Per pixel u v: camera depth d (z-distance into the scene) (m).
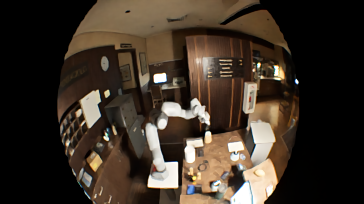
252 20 1.659
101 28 1.312
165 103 0.882
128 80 3.748
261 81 3.717
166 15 2.025
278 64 3.376
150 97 4.530
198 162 1.158
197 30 3.835
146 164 2.136
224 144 1.316
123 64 3.550
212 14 2.041
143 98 3.818
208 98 2.386
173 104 0.914
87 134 1.150
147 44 4.154
